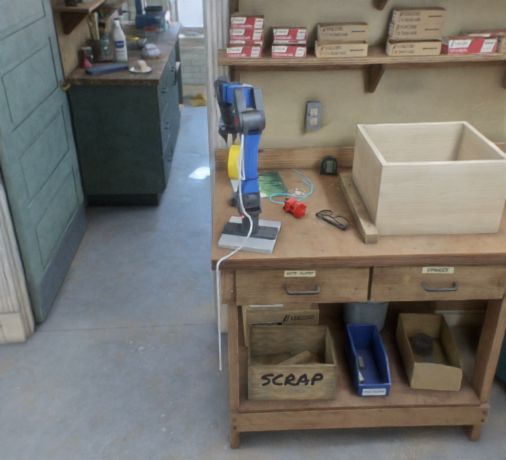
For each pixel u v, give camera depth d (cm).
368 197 195.9
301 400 213.8
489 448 224.1
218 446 222.4
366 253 178.7
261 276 180.0
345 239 186.5
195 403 241.6
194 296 309.2
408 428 231.3
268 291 182.9
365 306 240.0
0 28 245.1
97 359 265.6
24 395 246.6
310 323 237.3
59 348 272.5
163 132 394.9
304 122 236.2
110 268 333.9
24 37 271.7
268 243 180.5
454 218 187.6
